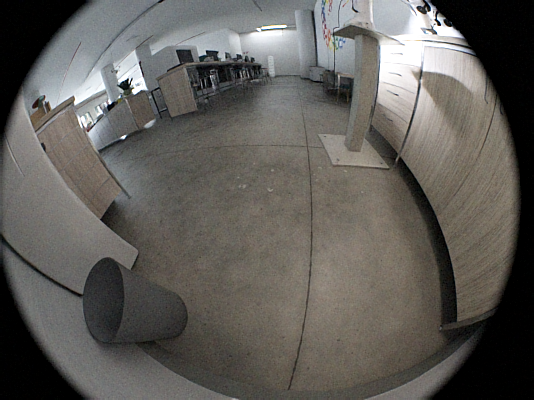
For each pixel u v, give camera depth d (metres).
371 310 0.321
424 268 0.331
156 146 1.523
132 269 0.519
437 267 0.299
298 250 0.526
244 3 2.319
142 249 0.593
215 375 0.239
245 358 0.291
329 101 2.009
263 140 1.126
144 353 0.201
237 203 0.718
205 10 2.348
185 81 1.663
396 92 0.545
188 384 0.152
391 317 0.274
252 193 0.750
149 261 0.548
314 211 0.631
